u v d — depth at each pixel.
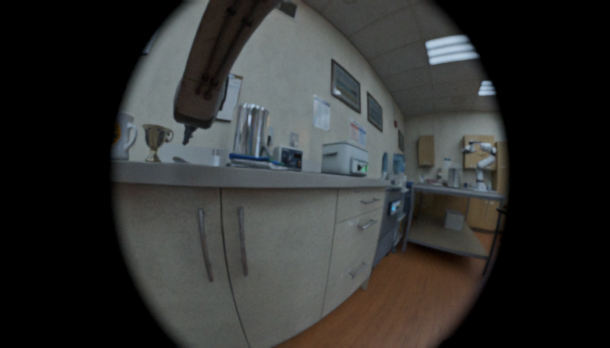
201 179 0.207
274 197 0.355
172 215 0.189
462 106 1.723
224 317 0.248
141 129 0.344
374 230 0.816
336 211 0.526
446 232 1.286
